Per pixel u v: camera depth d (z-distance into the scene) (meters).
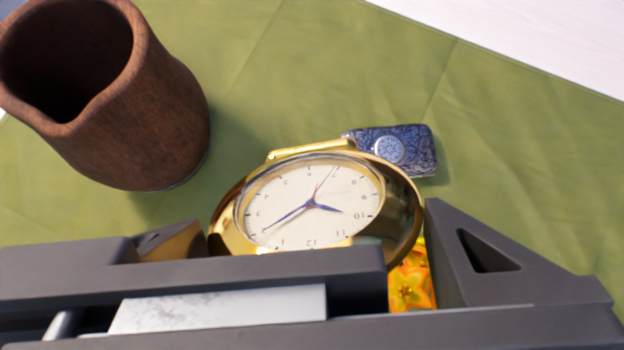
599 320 0.064
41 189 0.423
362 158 0.152
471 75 0.457
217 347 0.068
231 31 0.475
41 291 0.083
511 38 0.470
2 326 0.090
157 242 0.111
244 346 0.067
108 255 0.090
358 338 0.066
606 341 0.061
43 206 0.418
